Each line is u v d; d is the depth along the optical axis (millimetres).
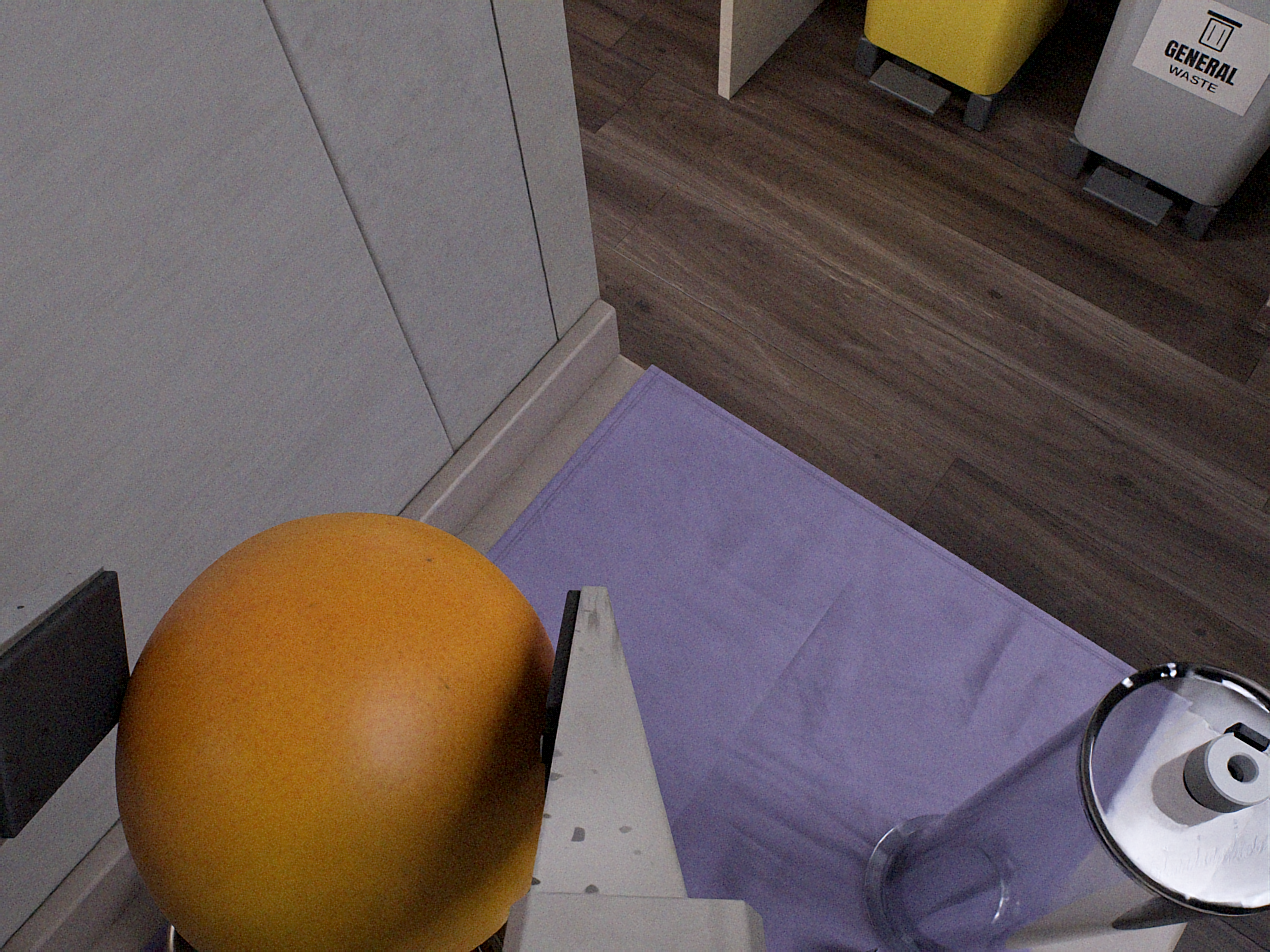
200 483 446
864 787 573
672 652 609
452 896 137
